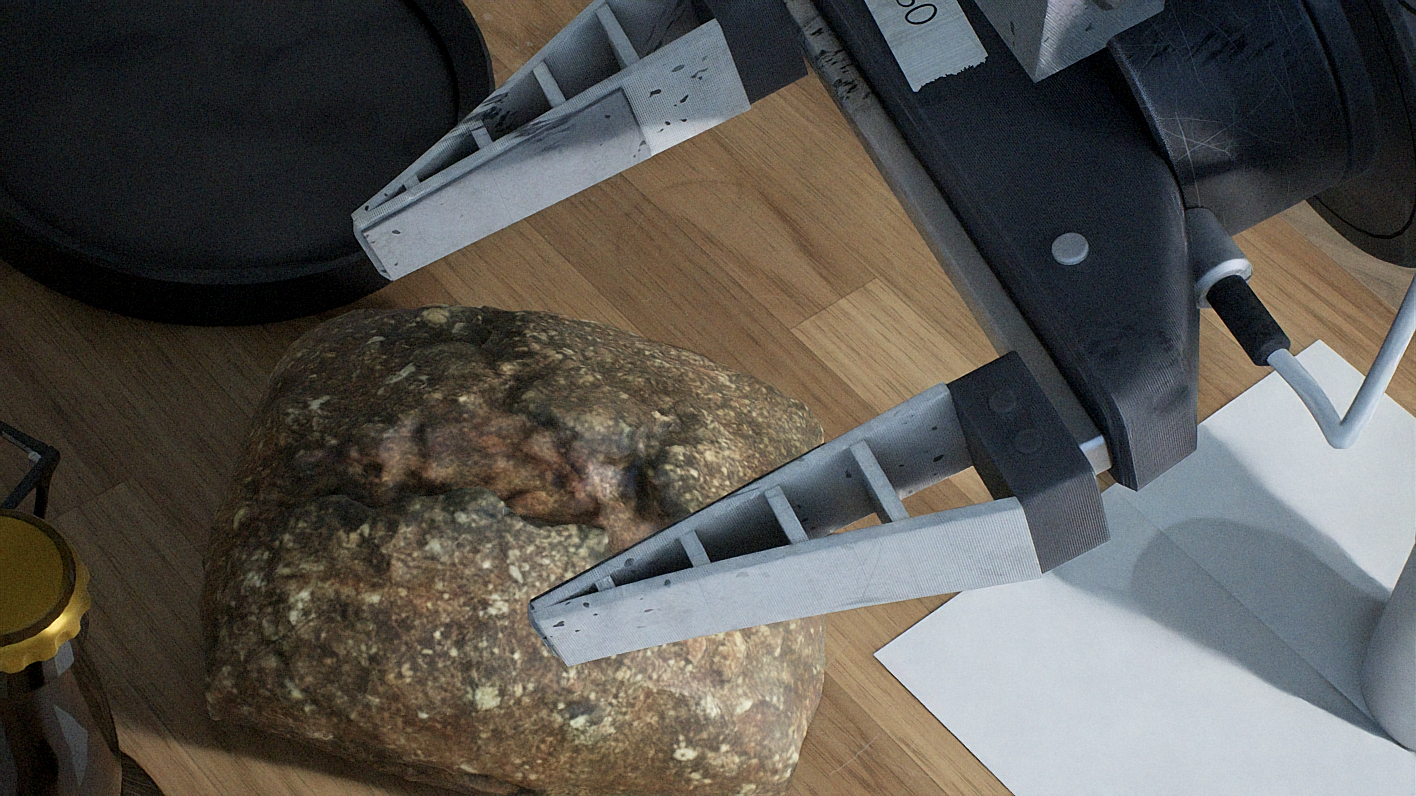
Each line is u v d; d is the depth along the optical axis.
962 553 0.361
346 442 0.600
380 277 0.725
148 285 0.698
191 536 0.668
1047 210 0.369
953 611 0.686
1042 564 0.365
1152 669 0.682
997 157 0.376
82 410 0.690
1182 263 0.360
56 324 0.708
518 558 0.578
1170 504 0.720
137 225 0.714
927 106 0.386
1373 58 0.362
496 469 0.598
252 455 0.622
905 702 0.665
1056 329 0.359
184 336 0.711
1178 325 0.355
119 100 0.745
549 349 0.619
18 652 0.380
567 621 0.370
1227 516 0.720
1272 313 0.775
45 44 0.755
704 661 0.590
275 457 0.611
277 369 0.652
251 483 0.614
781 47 0.423
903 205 0.400
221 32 0.769
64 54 0.754
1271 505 0.725
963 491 0.714
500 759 0.589
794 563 0.361
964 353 0.747
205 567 0.617
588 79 0.435
